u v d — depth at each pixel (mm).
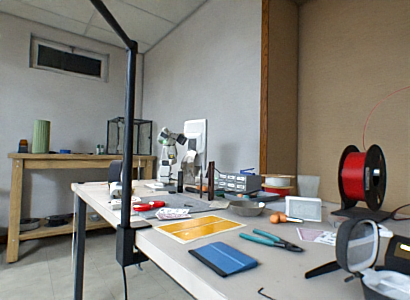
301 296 287
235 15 1769
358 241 307
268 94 1494
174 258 384
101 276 1726
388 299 249
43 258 1995
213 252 397
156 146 2769
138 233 508
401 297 282
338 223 577
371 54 1346
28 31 2428
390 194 1249
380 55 1311
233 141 1731
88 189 1082
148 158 2591
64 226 2181
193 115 2169
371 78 1341
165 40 2695
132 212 678
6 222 2301
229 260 367
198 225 561
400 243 357
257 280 322
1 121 2289
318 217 627
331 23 1535
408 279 293
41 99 2488
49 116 2529
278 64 1565
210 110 1967
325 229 560
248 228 554
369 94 1346
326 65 1551
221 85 1866
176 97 2437
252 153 1579
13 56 2351
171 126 2497
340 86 1475
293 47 1679
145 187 1190
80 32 2662
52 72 2551
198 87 2123
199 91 2108
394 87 1254
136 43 538
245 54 1669
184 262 371
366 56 1366
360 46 1393
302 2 1690
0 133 2283
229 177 1175
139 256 543
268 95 1494
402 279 298
